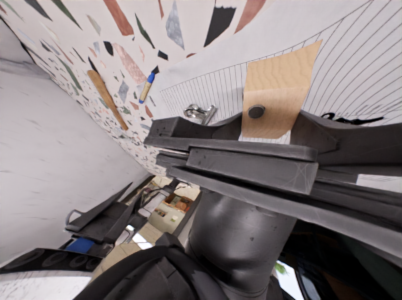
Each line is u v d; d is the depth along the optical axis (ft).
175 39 0.401
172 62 0.498
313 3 0.249
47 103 1.223
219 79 0.489
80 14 0.489
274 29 0.284
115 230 0.447
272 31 0.287
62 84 1.190
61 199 1.540
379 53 0.262
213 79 0.501
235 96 0.530
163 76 0.591
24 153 1.163
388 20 0.242
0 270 0.267
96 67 0.720
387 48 0.257
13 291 0.258
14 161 1.123
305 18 0.260
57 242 1.553
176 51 0.443
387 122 0.337
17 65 1.028
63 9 0.513
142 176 3.088
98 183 2.065
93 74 0.725
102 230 0.442
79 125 1.612
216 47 0.374
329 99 0.352
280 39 0.292
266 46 0.315
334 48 0.271
